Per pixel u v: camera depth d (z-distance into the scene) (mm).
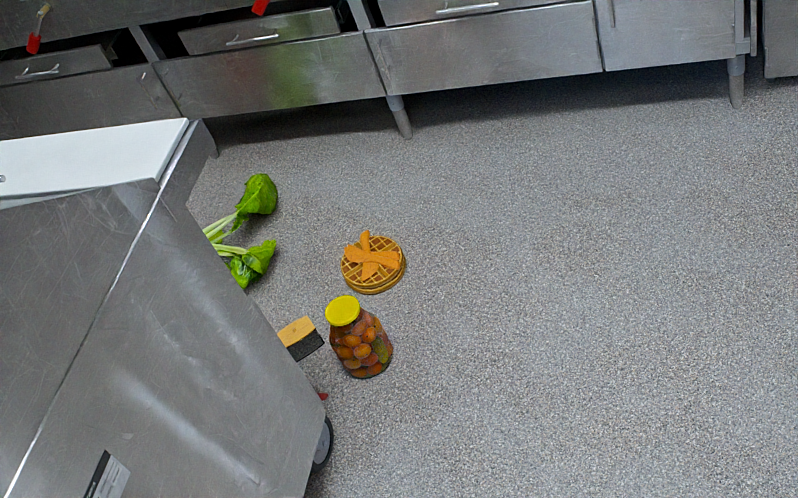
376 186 2565
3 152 1498
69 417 1076
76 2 2433
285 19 2367
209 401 1394
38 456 1020
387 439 1943
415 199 2475
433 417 1949
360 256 2283
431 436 1915
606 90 2567
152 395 1249
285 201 2639
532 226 2270
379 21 3223
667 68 2558
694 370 1838
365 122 2803
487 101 2695
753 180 2158
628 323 1971
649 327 1947
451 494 1803
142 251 1242
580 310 2036
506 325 2069
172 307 1311
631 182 2276
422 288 2230
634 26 2177
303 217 2563
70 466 1076
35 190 1379
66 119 2840
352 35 2364
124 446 1181
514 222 2299
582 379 1904
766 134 2255
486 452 1848
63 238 1090
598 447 1780
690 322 1924
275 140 2880
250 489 1501
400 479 1863
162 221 1293
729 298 1938
